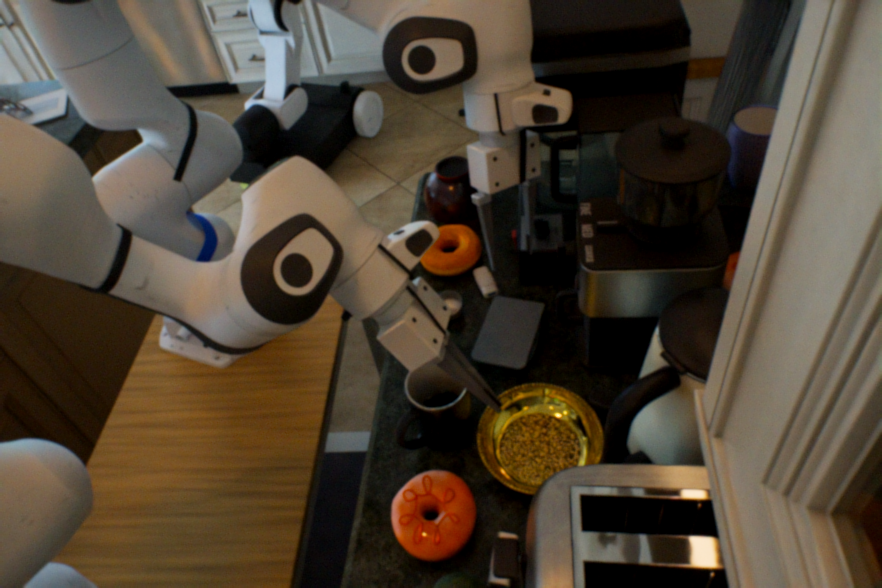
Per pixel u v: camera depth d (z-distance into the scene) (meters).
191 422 1.062
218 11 3.150
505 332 0.901
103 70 0.807
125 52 0.820
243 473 0.982
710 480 0.300
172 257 0.664
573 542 0.536
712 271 0.722
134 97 0.842
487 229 0.881
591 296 0.772
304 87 3.082
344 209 0.664
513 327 0.906
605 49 0.820
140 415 1.088
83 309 1.588
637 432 0.721
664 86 0.848
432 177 1.125
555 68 0.844
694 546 0.520
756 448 0.245
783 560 0.210
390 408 0.885
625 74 0.839
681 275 0.730
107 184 0.880
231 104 3.481
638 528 0.596
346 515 1.498
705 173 0.649
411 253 0.697
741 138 1.002
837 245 0.173
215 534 0.920
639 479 0.565
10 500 0.558
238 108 3.438
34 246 0.504
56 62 0.798
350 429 1.955
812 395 0.185
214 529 0.926
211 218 1.041
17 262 0.524
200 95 3.587
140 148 0.922
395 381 0.915
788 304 0.212
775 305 0.222
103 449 1.052
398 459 0.830
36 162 0.491
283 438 1.014
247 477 0.976
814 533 0.199
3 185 0.475
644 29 0.797
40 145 0.500
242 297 0.592
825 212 0.183
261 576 0.869
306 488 0.948
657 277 0.737
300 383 1.084
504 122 0.785
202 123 0.941
